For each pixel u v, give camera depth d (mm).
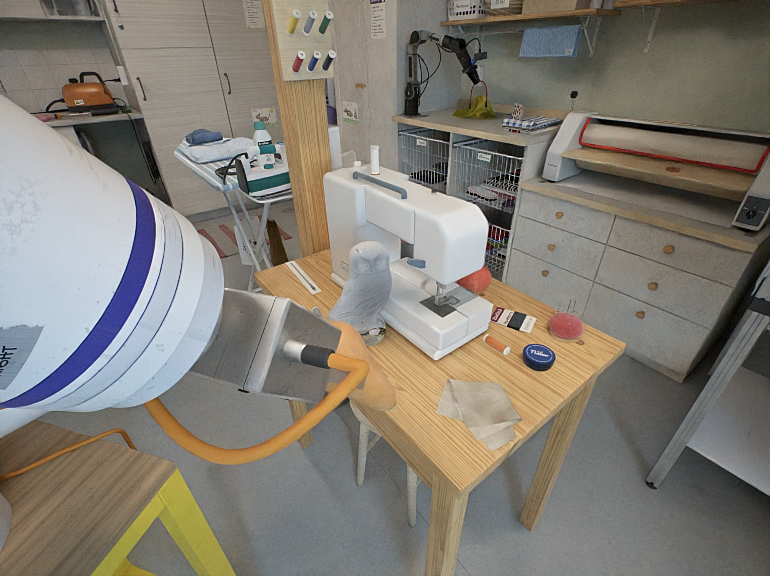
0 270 99
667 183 1552
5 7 2277
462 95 2665
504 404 635
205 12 2679
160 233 147
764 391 1315
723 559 1087
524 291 2094
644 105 1846
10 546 465
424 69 2406
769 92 1504
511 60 2297
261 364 184
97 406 150
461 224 628
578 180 1822
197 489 1286
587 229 1692
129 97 2927
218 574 709
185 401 1611
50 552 459
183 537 613
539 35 1909
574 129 1711
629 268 1605
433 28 2322
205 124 2968
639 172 1610
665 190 1639
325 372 236
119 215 131
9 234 100
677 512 1199
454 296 800
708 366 1738
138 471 546
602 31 1878
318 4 870
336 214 849
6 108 110
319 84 961
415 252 688
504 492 1261
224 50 2840
